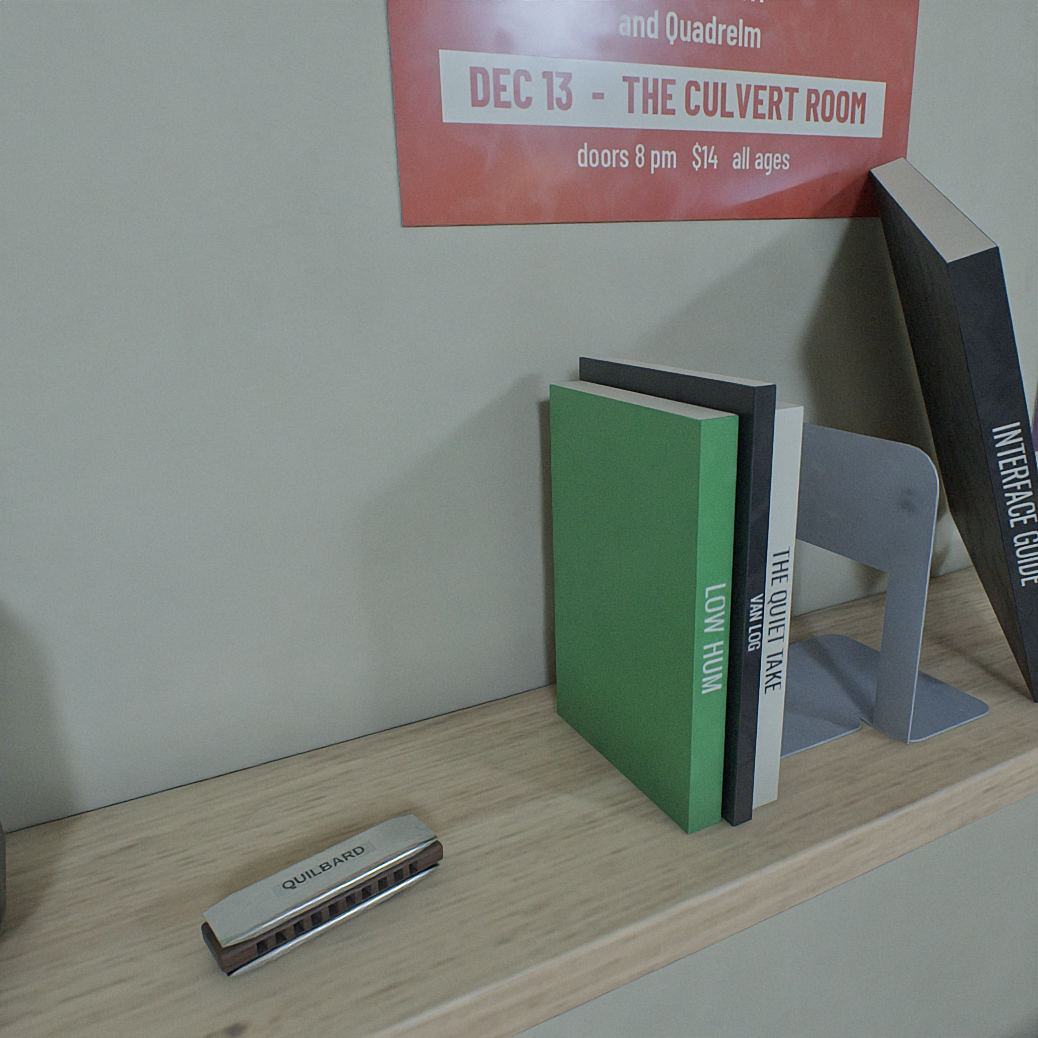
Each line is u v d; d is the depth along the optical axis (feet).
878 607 2.094
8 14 1.113
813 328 1.872
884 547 1.485
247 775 1.507
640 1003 2.201
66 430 1.272
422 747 1.574
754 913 1.240
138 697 1.422
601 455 1.354
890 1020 2.795
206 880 1.250
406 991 1.047
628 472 1.291
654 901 1.177
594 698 1.514
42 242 1.197
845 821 1.324
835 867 1.301
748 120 1.655
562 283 1.574
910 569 1.443
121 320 1.267
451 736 1.606
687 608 1.210
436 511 1.579
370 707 1.623
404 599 1.596
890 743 1.525
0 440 1.237
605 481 1.356
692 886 1.202
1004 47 1.913
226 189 1.285
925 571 1.416
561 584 1.557
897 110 1.814
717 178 1.658
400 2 1.320
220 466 1.386
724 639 1.233
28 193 1.174
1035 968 3.180
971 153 1.950
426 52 1.357
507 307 1.538
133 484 1.334
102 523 1.328
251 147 1.285
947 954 2.850
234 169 1.282
